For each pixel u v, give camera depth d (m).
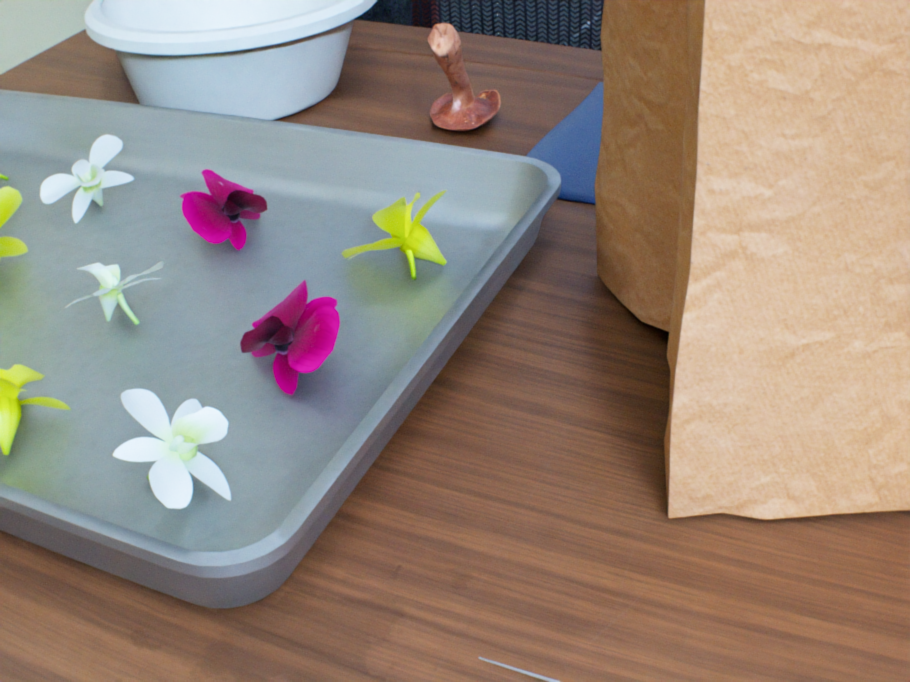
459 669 0.323
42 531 0.351
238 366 0.447
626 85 0.431
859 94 0.297
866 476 0.358
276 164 0.570
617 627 0.334
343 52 0.667
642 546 0.362
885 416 0.350
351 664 0.326
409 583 0.352
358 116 0.650
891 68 0.293
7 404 0.399
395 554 0.363
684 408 0.346
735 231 0.320
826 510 0.364
